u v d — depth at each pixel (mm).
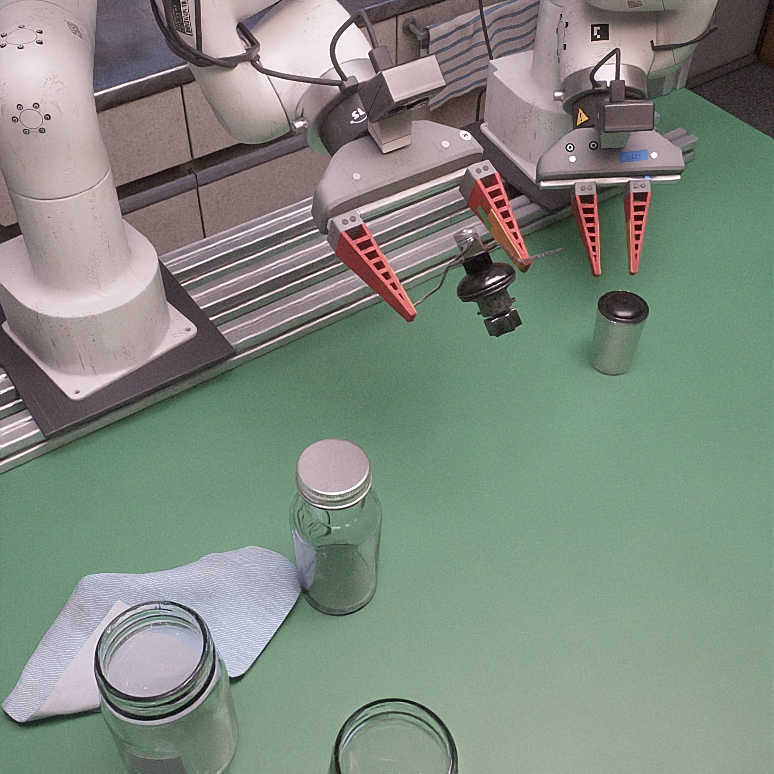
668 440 862
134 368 864
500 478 832
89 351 832
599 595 755
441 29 1501
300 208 1040
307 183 1594
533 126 1044
